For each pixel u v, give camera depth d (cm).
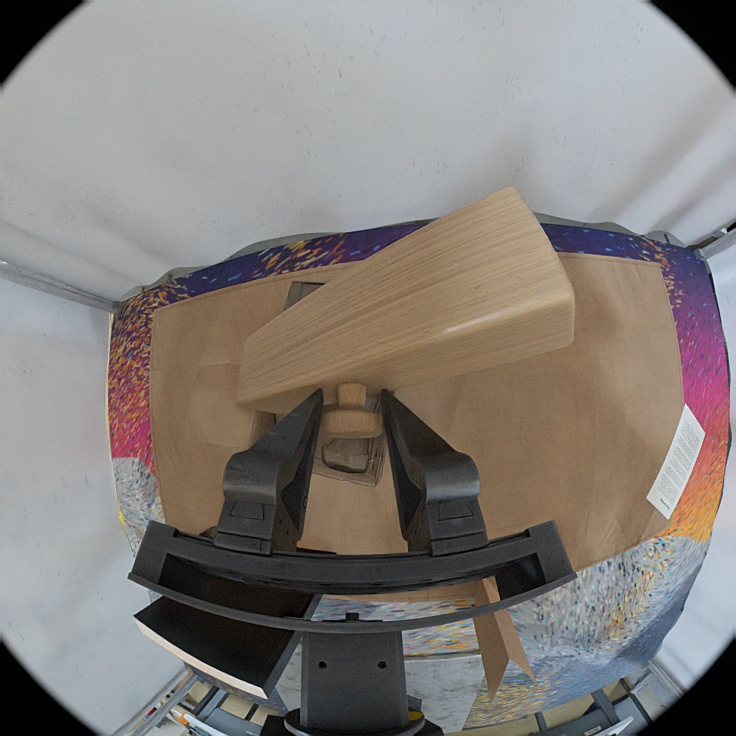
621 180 16.7
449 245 9.4
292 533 8.9
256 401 17.4
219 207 25.7
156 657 22.8
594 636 17.7
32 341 21.0
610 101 8.5
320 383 13.3
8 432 14.6
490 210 8.5
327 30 7.5
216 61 8.1
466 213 9.2
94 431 34.8
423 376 12.3
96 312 37.3
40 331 22.8
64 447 26.4
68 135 6.5
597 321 25.9
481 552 6.2
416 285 10.0
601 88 7.9
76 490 26.2
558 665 17.7
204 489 32.0
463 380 28.2
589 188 20.5
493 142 18.5
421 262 10.2
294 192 25.0
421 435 10.5
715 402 18.8
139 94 8.0
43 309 23.4
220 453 32.1
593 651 16.5
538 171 21.6
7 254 12.3
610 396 24.5
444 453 9.3
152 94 8.6
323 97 13.2
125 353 38.3
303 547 28.8
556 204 25.8
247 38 6.9
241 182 22.3
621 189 18.2
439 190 25.6
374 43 8.8
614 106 8.8
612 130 11.4
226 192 23.4
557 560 5.5
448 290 8.9
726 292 17.0
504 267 7.6
